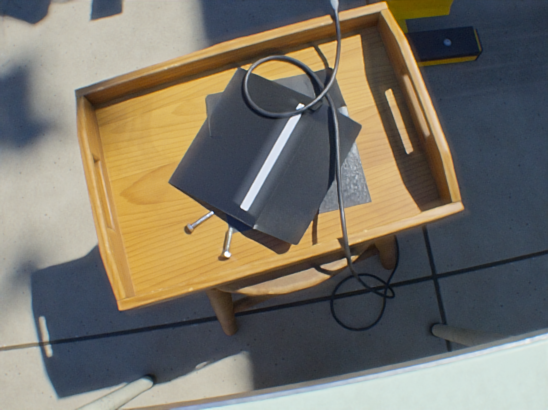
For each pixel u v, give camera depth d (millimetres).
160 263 586
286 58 628
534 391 271
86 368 996
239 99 618
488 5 1138
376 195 596
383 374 275
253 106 606
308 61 632
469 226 1036
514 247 1024
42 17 1162
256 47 612
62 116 1107
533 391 271
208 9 1150
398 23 1093
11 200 1071
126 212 599
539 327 989
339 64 630
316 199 576
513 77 1100
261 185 589
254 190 586
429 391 273
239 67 632
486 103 1088
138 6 1158
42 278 1035
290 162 592
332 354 992
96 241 1048
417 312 1004
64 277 1035
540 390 271
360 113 617
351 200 595
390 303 1009
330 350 994
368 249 834
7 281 1035
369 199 595
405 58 574
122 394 791
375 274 1021
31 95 1120
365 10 606
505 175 1055
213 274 548
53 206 1066
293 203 579
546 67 1103
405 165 603
